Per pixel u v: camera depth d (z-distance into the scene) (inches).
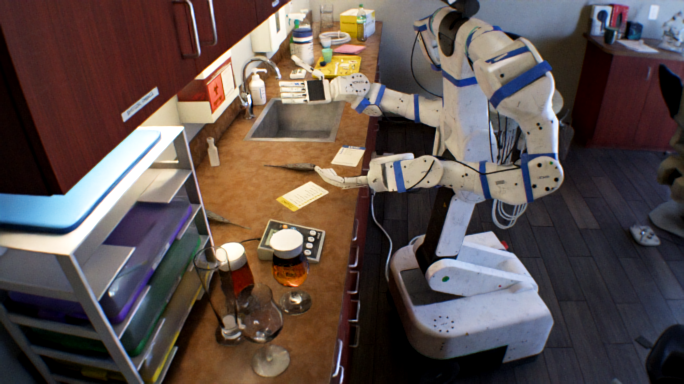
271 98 79.97
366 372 69.82
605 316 75.77
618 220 99.85
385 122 151.83
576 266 87.71
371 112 58.60
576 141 135.44
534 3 124.69
